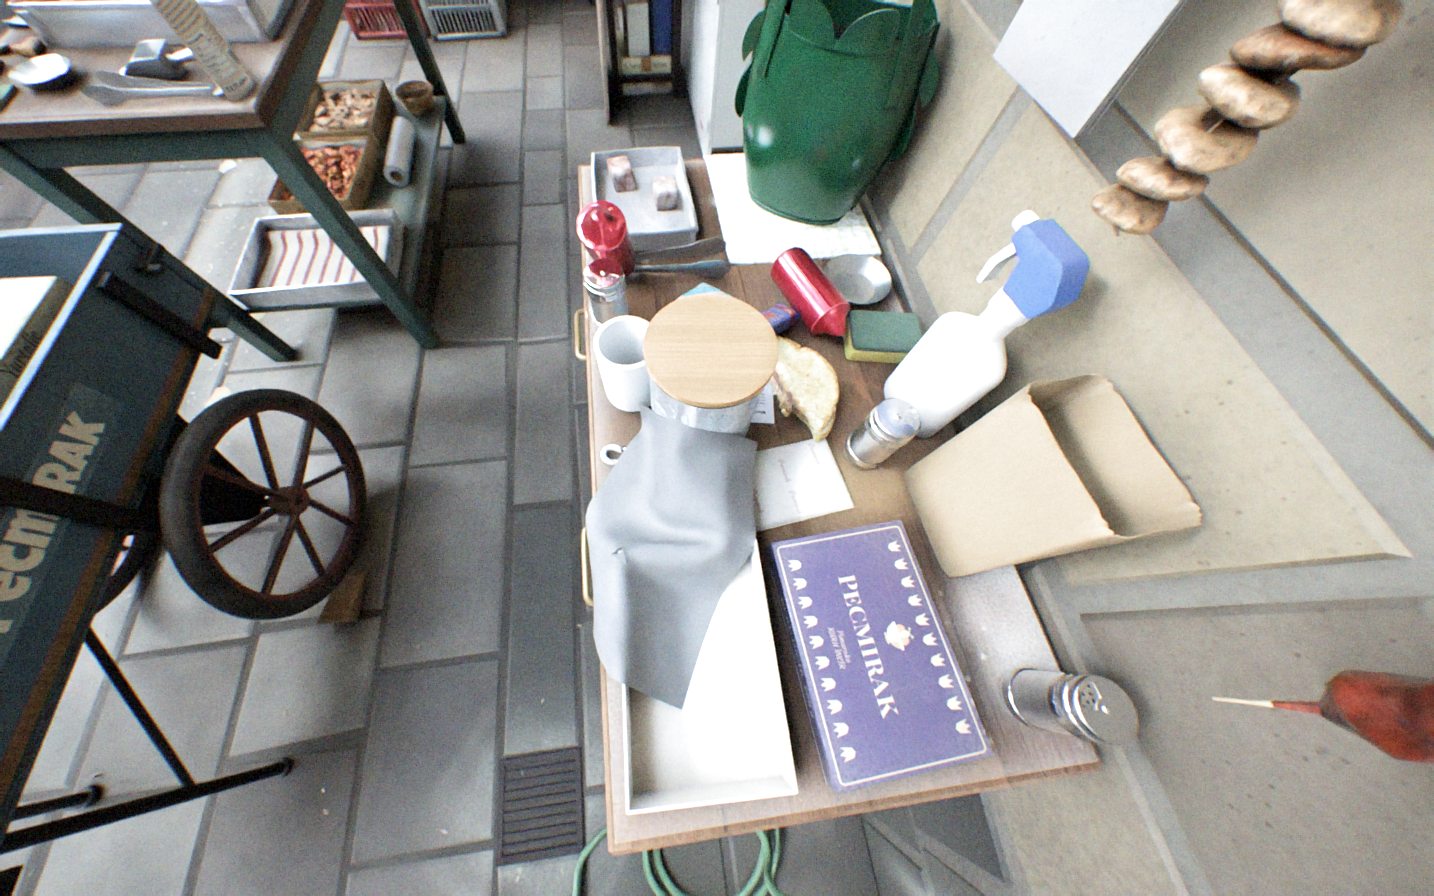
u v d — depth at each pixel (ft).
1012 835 1.794
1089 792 1.437
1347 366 0.835
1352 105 0.790
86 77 2.844
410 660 3.740
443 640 3.810
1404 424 0.779
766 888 3.135
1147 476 1.097
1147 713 1.229
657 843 1.241
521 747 3.498
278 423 4.644
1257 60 0.688
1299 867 0.955
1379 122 0.764
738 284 2.141
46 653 2.075
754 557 1.474
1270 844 0.999
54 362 2.210
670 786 1.290
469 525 4.240
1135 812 1.295
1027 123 1.419
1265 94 0.708
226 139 2.946
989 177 1.584
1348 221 0.807
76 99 2.742
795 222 2.316
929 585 1.560
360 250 3.802
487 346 5.147
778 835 3.262
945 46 1.728
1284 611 0.944
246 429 4.604
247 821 3.263
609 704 1.381
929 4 1.553
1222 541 1.032
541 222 6.037
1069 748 1.362
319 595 3.511
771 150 2.018
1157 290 1.111
